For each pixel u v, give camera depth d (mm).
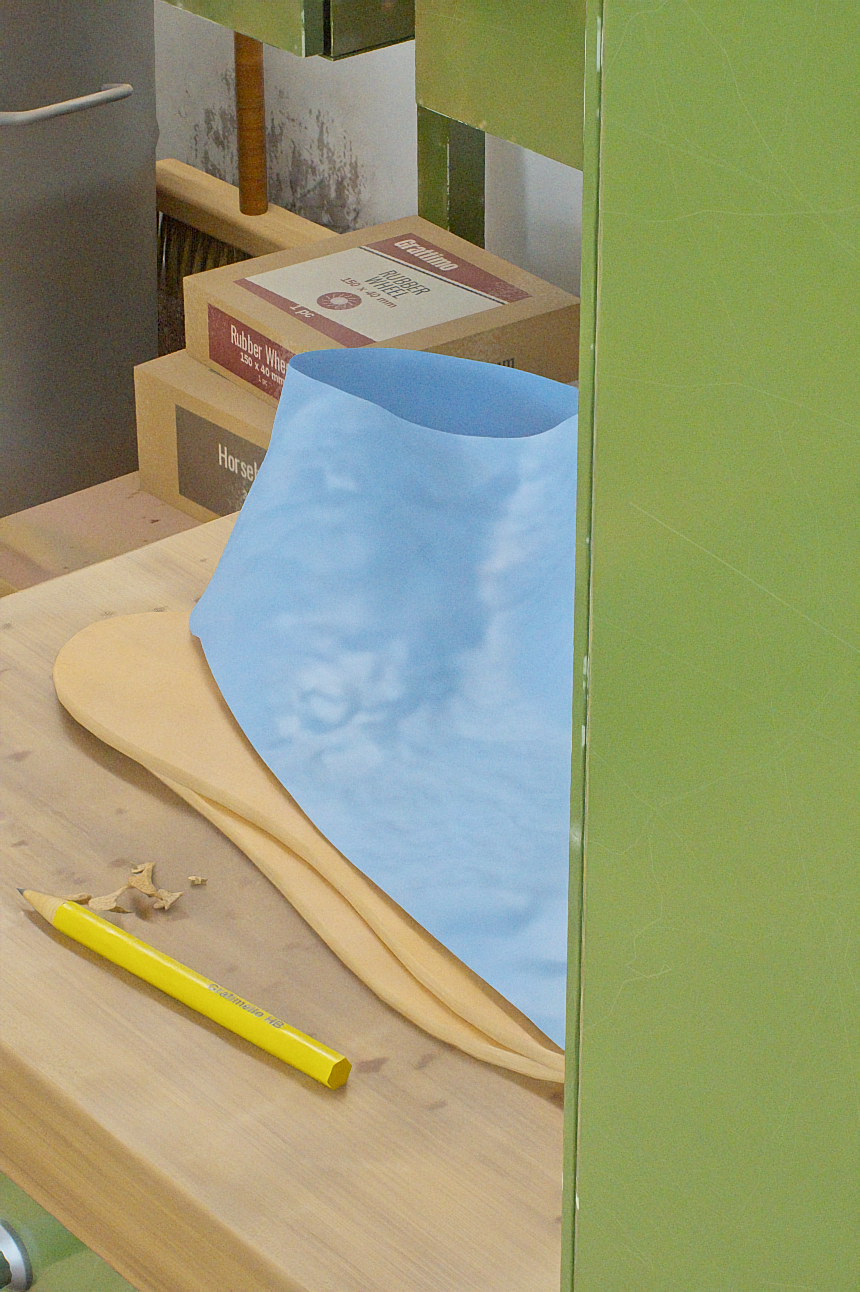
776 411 410
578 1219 507
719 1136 470
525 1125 702
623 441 436
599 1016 484
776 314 404
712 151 404
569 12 1629
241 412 2316
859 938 431
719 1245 479
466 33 1698
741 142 399
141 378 2385
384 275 2378
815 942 438
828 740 423
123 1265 710
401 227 2461
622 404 434
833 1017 440
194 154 3000
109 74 2546
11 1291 848
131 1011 740
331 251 2419
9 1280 834
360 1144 697
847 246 390
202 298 2362
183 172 2927
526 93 1676
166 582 923
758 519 419
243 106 2784
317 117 2829
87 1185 711
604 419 438
